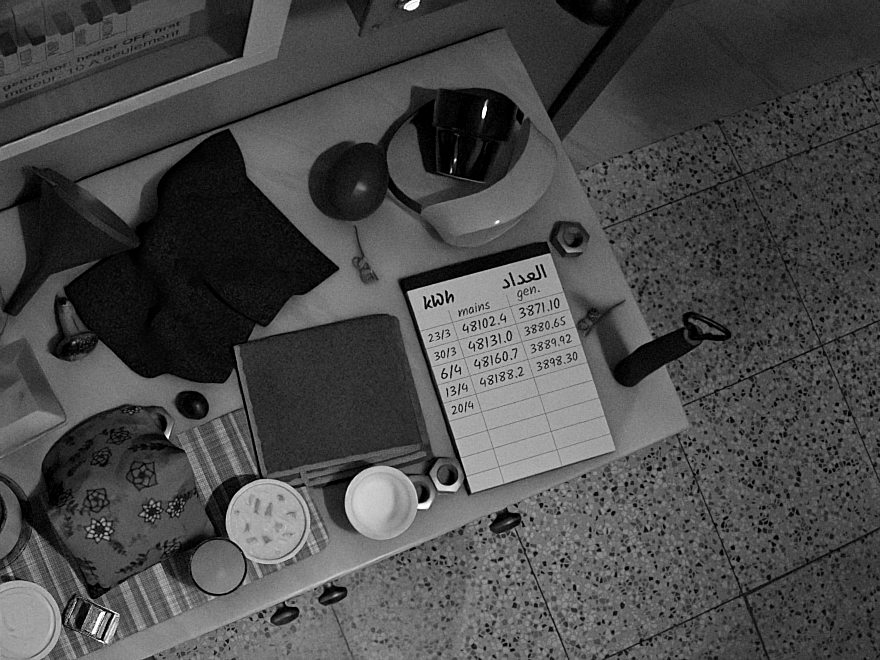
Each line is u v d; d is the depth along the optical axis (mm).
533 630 2077
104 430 1287
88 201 1343
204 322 1330
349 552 1309
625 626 2078
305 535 1266
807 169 2162
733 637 2075
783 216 2153
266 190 1348
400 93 1360
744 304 2135
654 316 2133
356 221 1345
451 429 1311
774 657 2071
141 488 1236
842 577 2085
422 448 1308
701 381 2121
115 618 1297
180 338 1308
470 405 1313
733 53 2185
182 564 1306
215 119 1344
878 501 2099
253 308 1324
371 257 1341
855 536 2092
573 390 1315
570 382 1315
